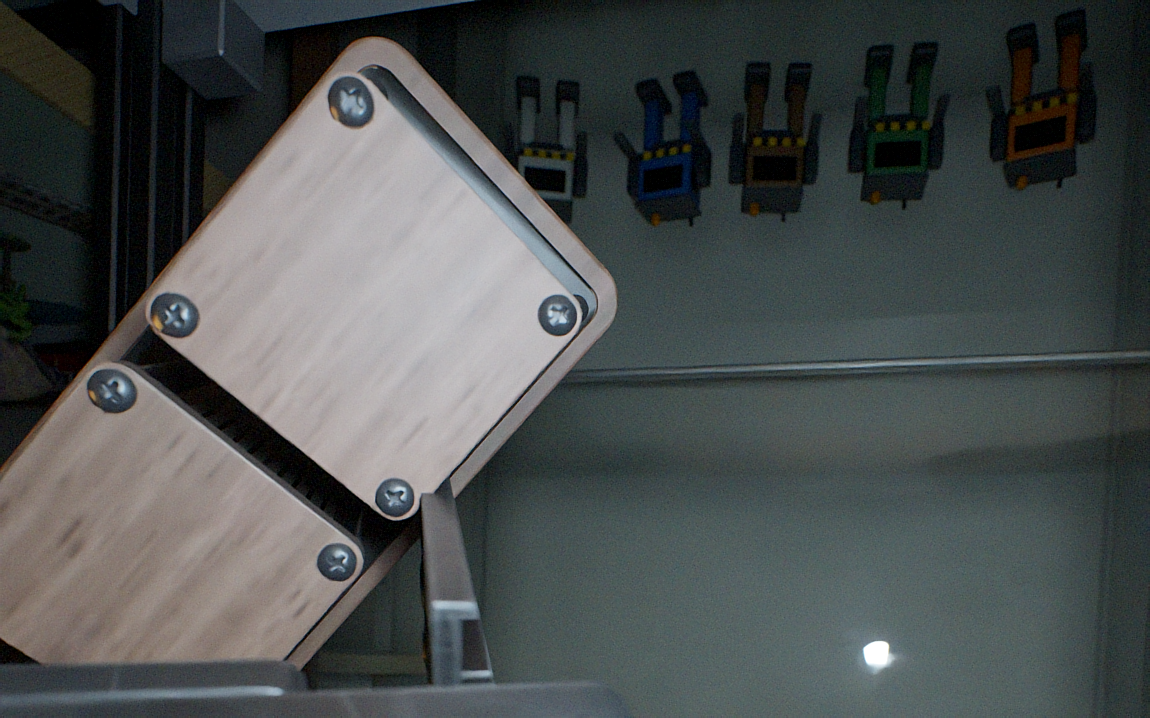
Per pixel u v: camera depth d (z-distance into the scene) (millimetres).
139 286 369
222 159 985
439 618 92
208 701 73
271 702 74
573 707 77
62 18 766
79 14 760
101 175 373
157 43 366
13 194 540
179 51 364
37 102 457
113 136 371
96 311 375
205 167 559
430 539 111
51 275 675
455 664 95
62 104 461
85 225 582
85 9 754
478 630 112
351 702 75
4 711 69
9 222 591
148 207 368
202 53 362
